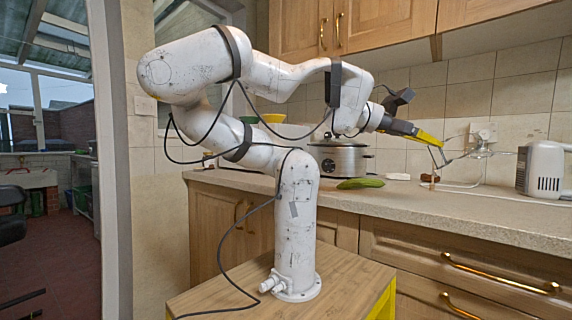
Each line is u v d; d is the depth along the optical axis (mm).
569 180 813
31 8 2202
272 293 443
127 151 1030
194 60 345
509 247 486
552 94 823
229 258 1069
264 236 927
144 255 1097
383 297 510
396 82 1111
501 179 905
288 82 428
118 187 1128
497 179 912
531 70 848
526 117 859
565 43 806
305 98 1432
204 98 468
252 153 436
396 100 521
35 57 3113
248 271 555
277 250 477
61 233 2550
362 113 526
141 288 1096
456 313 549
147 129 1078
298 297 450
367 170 1221
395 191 774
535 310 474
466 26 709
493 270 504
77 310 1422
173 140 1186
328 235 748
